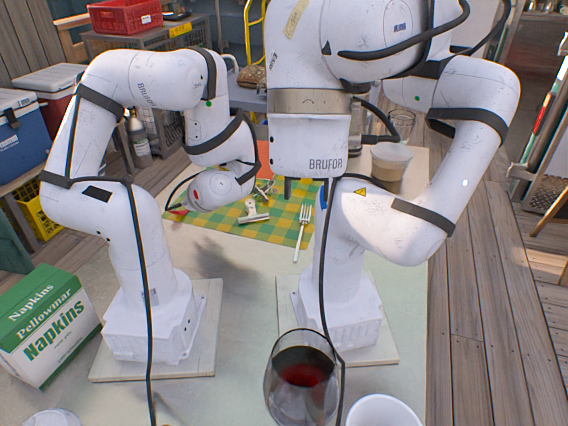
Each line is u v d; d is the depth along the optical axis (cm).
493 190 252.7
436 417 132.1
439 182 40.9
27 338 50.4
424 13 27.7
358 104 31.9
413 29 27.0
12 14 202.5
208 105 58.9
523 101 363.7
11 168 180.5
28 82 197.3
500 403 136.0
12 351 48.6
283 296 67.7
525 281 185.2
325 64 27.5
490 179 264.1
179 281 60.5
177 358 56.2
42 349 53.2
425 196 41.6
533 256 200.0
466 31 337.1
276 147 32.7
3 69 203.9
